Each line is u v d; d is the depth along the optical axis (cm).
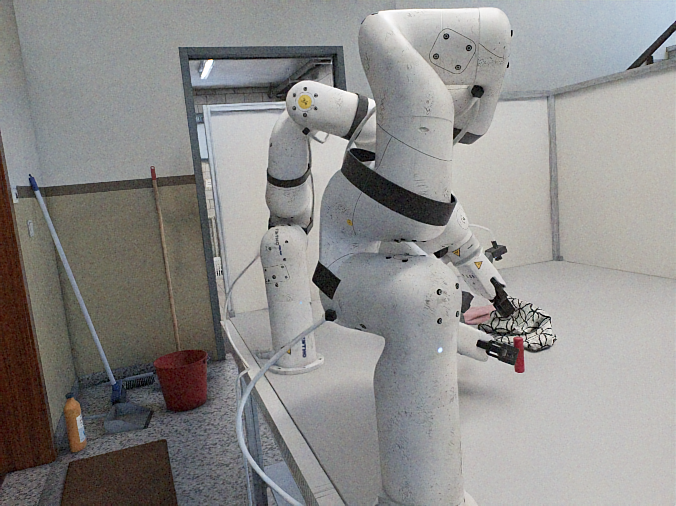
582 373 100.1
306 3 356.6
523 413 86.5
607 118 179.2
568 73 434.4
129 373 341.7
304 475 74.9
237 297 170.2
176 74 333.7
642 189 170.1
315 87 99.8
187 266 348.0
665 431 77.2
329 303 62.4
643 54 300.0
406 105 54.8
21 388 234.6
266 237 110.7
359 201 58.5
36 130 311.1
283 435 87.2
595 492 64.8
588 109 186.2
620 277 172.1
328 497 69.2
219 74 619.5
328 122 100.0
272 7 349.4
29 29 304.8
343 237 62.9
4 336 230.2
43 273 279.8
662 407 84.3
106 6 316.7
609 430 78.8
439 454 57.3
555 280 176.2
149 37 326.3
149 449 242.9
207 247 350.5
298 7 355.1
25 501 212.5
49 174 315.7
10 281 228.9
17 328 231.6
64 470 234.0
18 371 233.5
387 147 56.1
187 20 332.7
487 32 58.4
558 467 70.7
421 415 56.4
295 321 112.9
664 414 82.0
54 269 311.2
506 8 408.7
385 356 56.9
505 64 60.4
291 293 112.0
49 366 263.5
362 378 107.4
